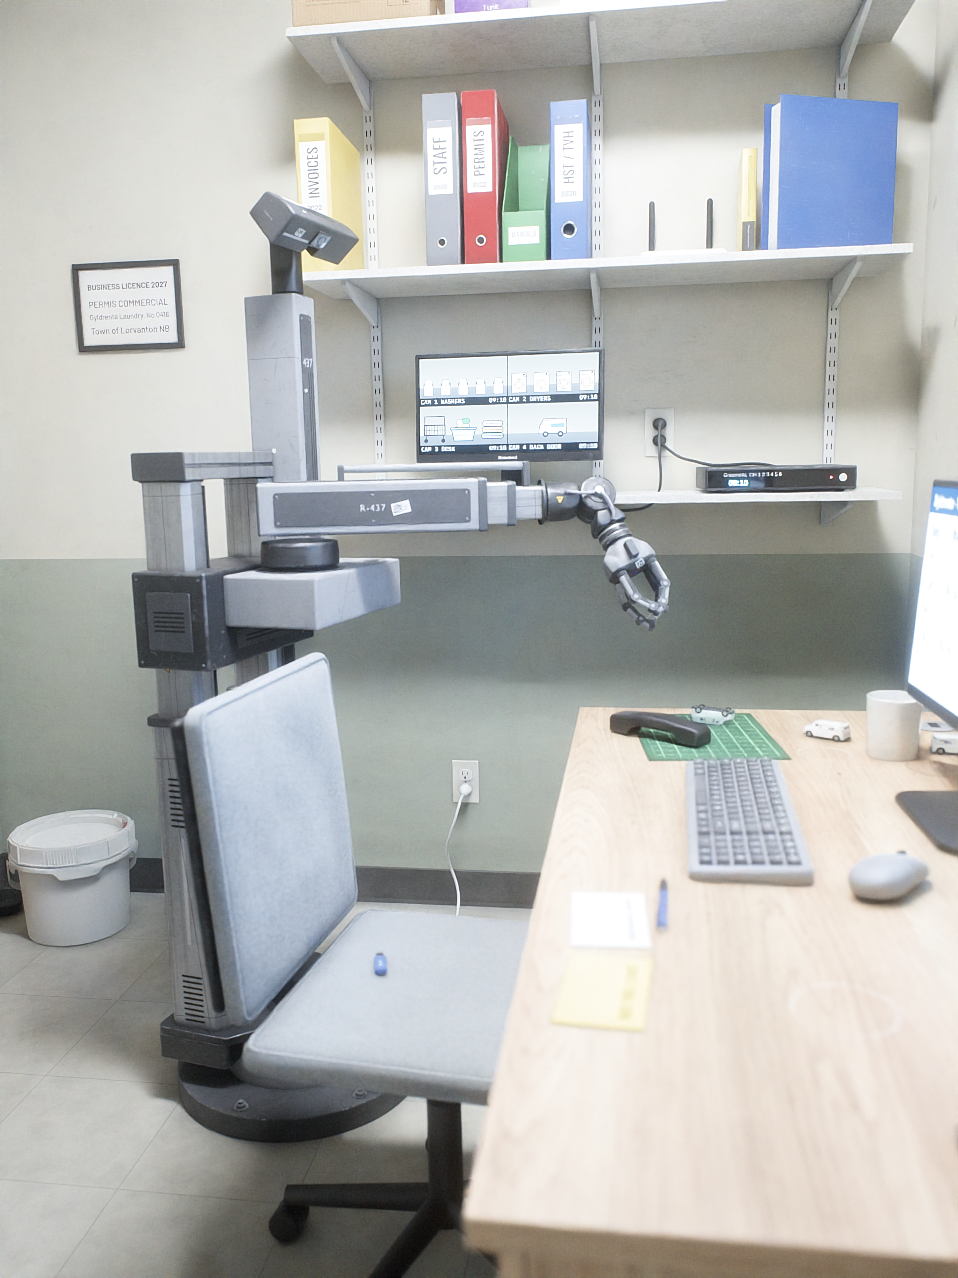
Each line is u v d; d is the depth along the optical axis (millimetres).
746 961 1012
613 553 1953
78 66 2695
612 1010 923
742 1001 939
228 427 2799
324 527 1917
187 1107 2022
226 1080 2043
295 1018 1454
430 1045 1378
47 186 2759
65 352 2828
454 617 2798
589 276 2412
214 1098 1986
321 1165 1864
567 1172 720
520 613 2771
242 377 2770
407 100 2594
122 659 2956
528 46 2387
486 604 2780
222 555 2862
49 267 2795
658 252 2408
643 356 2616
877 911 1115
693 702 2745
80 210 2757
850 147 2297
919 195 2466
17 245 2797
